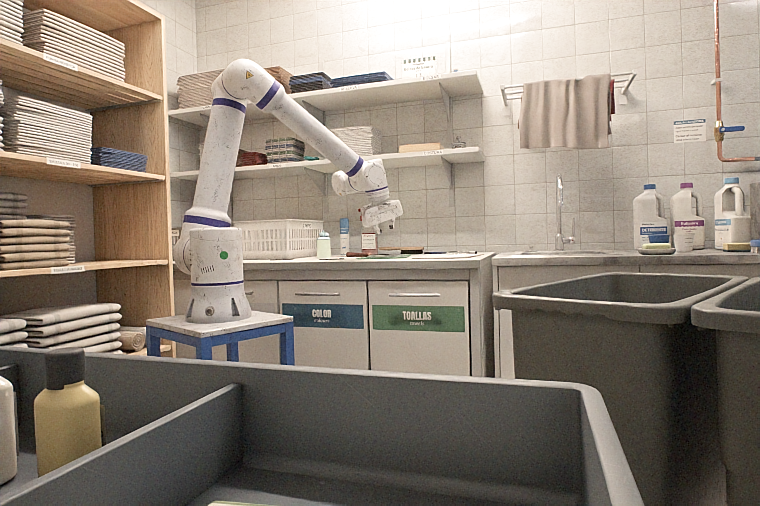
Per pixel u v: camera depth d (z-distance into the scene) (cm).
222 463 25.8
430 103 259.3
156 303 217.3
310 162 246.9
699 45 219.6
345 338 201.0
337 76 275.4
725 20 216.1
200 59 303.9
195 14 304.0
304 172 273.7
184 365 28.9
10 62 164.0
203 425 24.4
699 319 57.2
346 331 200.7
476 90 245.0
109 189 224.2
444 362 188.3
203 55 303.2
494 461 23.3
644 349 63.2
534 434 22.7
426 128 260.2
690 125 221.4
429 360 190.1
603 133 205.7
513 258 184.2
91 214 226.6
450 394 23.9
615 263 173.2
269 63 288.7
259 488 24.6
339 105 265.8
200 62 304.0
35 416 23.1
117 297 224.3
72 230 217.0
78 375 23.3
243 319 149.5
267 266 208.1
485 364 195.6
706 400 74.3
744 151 215.3
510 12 245.1
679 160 223.4
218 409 25.6
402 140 264.5
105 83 188.4
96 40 184.9
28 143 160.0
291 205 286.5
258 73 160.6
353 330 199.8
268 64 289.0
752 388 54.9
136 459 20.3
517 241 247.1
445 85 235.5
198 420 24.1
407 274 192.2
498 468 23.3
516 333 76.8
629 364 64.4
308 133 173.5
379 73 236.9
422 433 24.4
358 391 25.4
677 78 222.8
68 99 207.9
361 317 198.4
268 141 260.2
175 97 285.9
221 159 167.5
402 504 22.8
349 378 25.6
